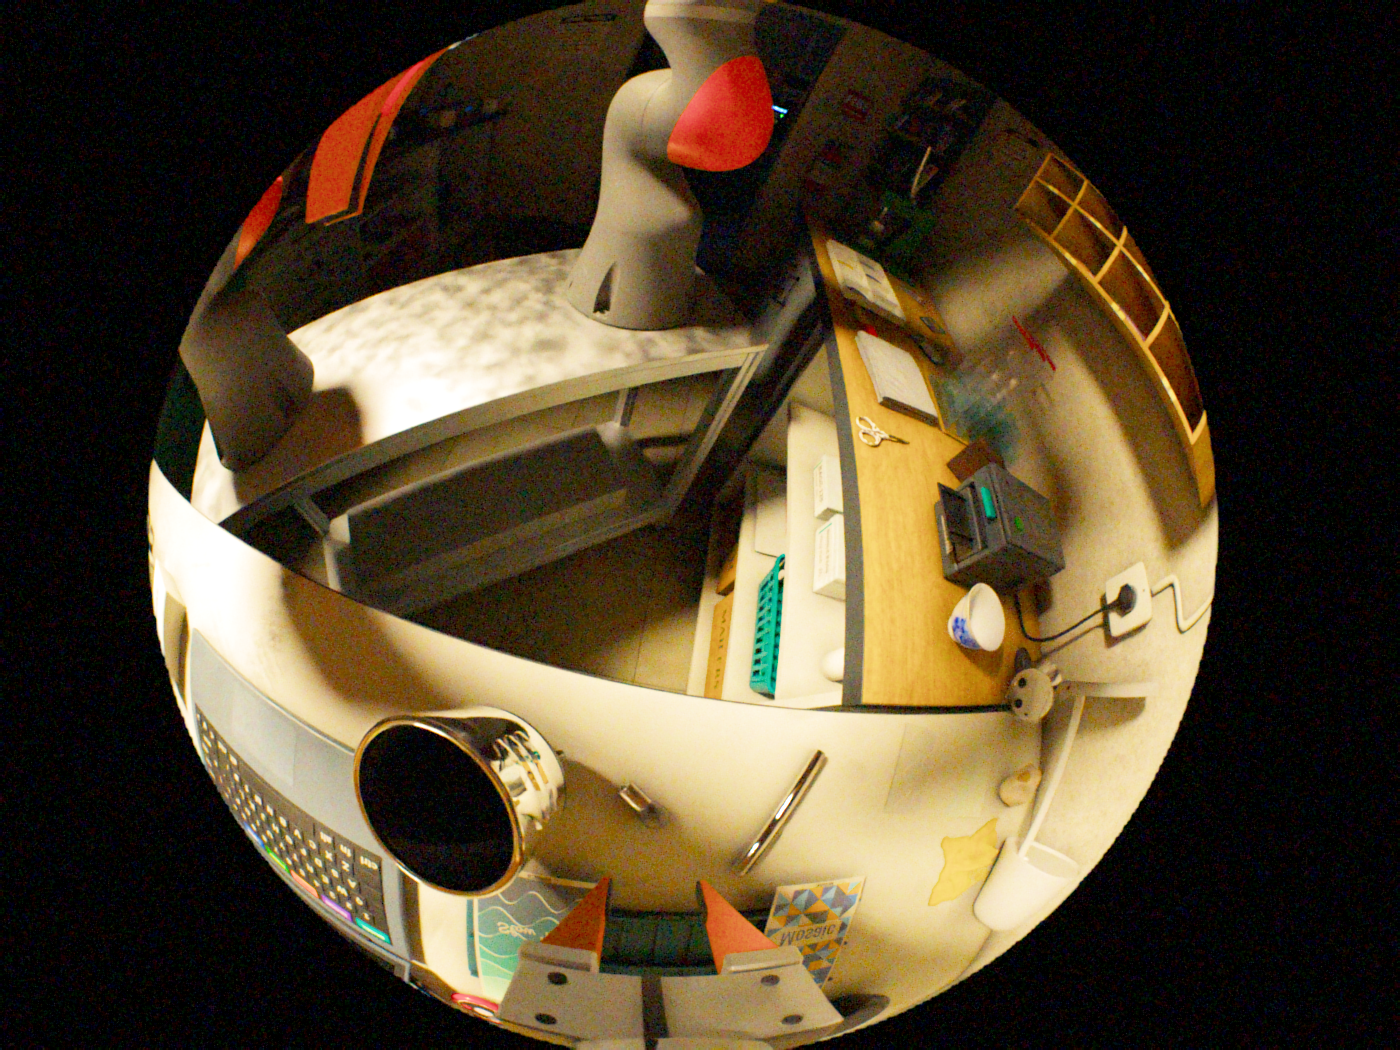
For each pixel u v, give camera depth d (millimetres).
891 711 532
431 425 475
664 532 1406
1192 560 183
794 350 892
